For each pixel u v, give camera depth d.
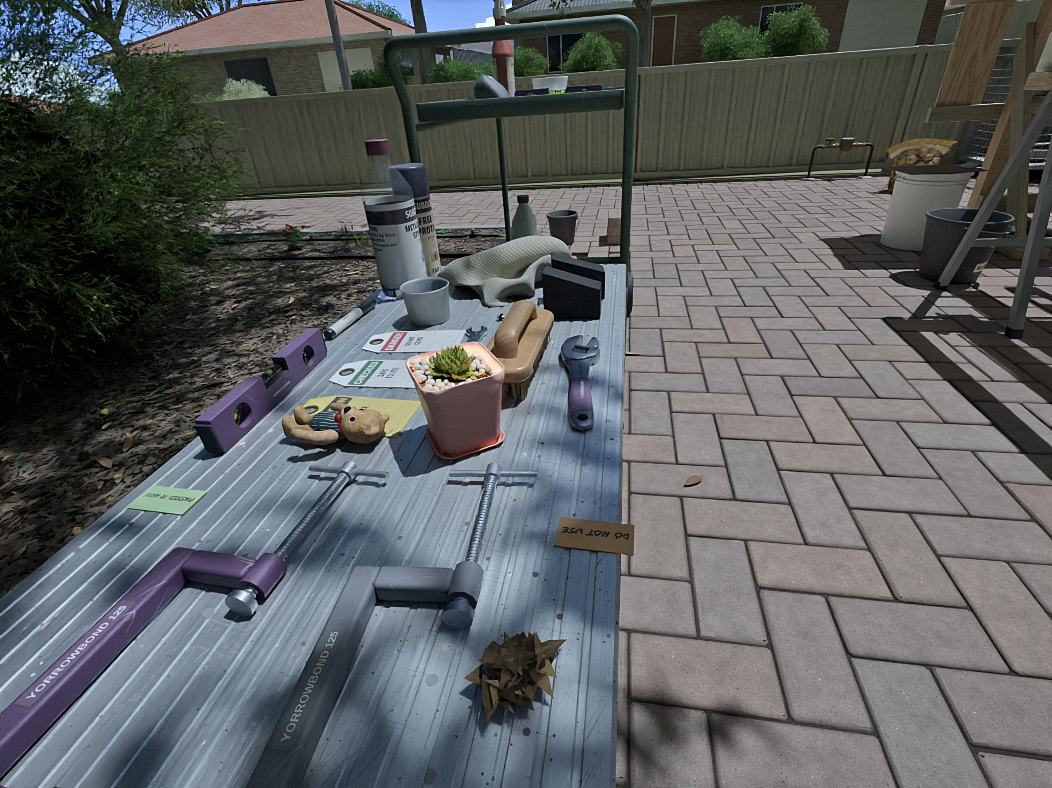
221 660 0.323
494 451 0.493
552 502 0.429
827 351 1.662
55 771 0.275
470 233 3.013
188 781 0.266
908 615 0.853
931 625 0.835
